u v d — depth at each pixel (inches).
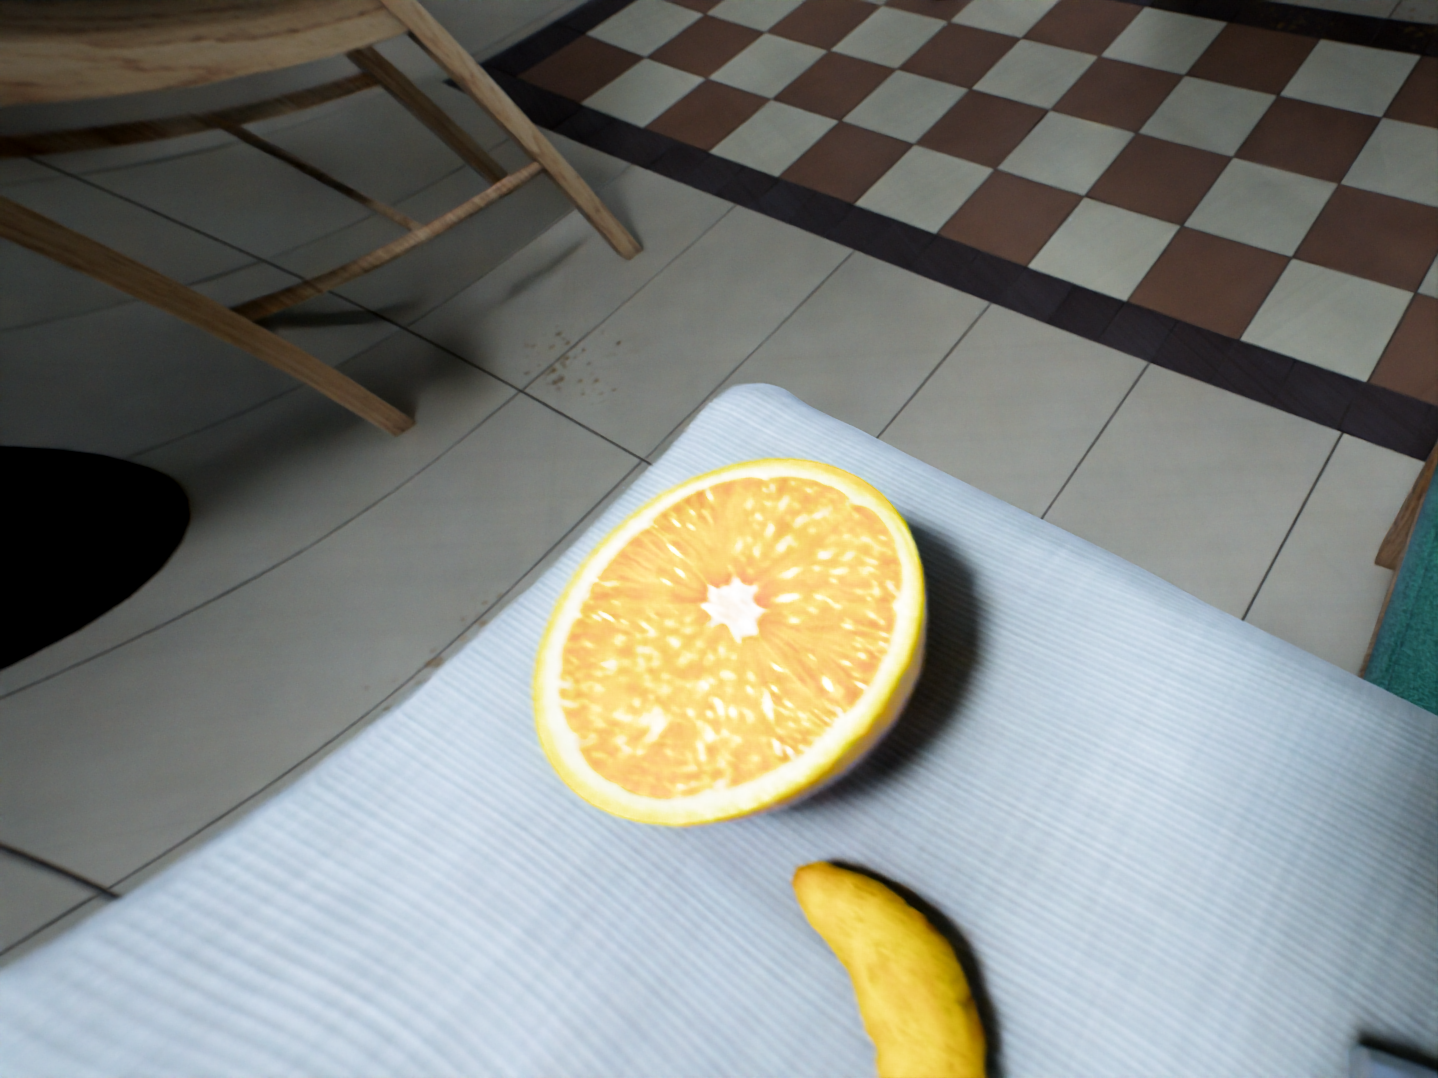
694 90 70.50
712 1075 5.96
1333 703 6.78
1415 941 5.85
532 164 51.87
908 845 6.61
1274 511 41.41
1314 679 6.91
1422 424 43.27
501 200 64.56
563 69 74.20
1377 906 5.99
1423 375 44.91
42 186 65.41
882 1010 5.44
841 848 6.66
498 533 46.80
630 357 53.49
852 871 6.33
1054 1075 5.68
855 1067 5.86
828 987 6.14
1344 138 56.69
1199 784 6.58
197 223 63.93
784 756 5.52
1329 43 62.89
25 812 41.34
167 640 45.26
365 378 54.90
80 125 69.17
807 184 61.52
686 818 5.37
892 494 8.48
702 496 6.83
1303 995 5.75
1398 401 44.17
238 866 7.28
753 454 9.01
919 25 72.04
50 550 48.21
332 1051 6.50
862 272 55.40
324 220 64.19
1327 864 6.17
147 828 40.12
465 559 46.07
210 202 65.21
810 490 6.72
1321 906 6.03
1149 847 6.37
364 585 45.87
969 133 62.56
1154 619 7.35
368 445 51.62
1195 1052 5.65
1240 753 6.66
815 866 6.32
